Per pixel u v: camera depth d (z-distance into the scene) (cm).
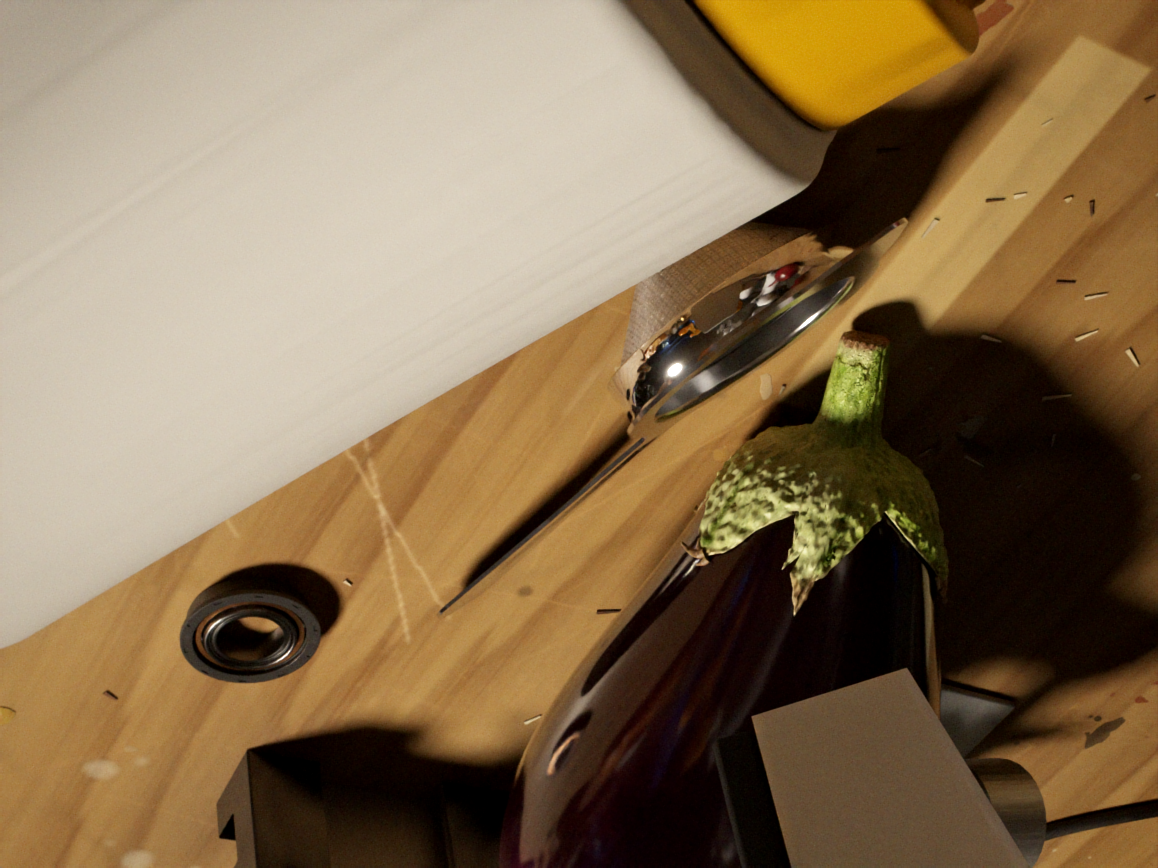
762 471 51.6
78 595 25.5
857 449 51.9
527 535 55.7
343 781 61.7
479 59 19.8
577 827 51.6
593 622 58.7
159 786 60.3
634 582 57.8
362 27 19.5
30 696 56.5
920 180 49.5
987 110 48.3
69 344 21.3
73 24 19.5
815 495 50.9
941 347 53.6
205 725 58.8
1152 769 69.3
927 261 51.4
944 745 9.5
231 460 23.5
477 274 21.9
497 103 20.2
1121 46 47.6
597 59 20.0
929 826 9.1
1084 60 47.7
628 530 56.3
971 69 47.3
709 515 52.1
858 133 48.1
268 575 54.9
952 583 60.4
